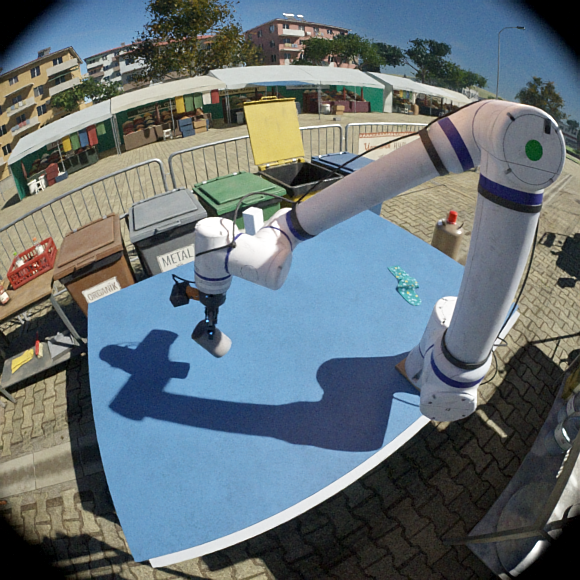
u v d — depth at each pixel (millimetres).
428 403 601
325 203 598
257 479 676
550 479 749
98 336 1112
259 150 2265
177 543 494
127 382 931
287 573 818
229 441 773
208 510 591
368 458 712
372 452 721
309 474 684
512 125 229
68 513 888
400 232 1685
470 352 492
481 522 729
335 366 980
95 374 948
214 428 807
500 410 1370
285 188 2016
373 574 768
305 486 656
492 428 1292
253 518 579
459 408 574
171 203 1785
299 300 1254
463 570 658
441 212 3558
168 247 1704
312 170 2421
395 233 1676
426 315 1137
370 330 1098
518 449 1119
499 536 487
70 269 1317
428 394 601
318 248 1570
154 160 2273
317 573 810
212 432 796
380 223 1780
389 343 1040
